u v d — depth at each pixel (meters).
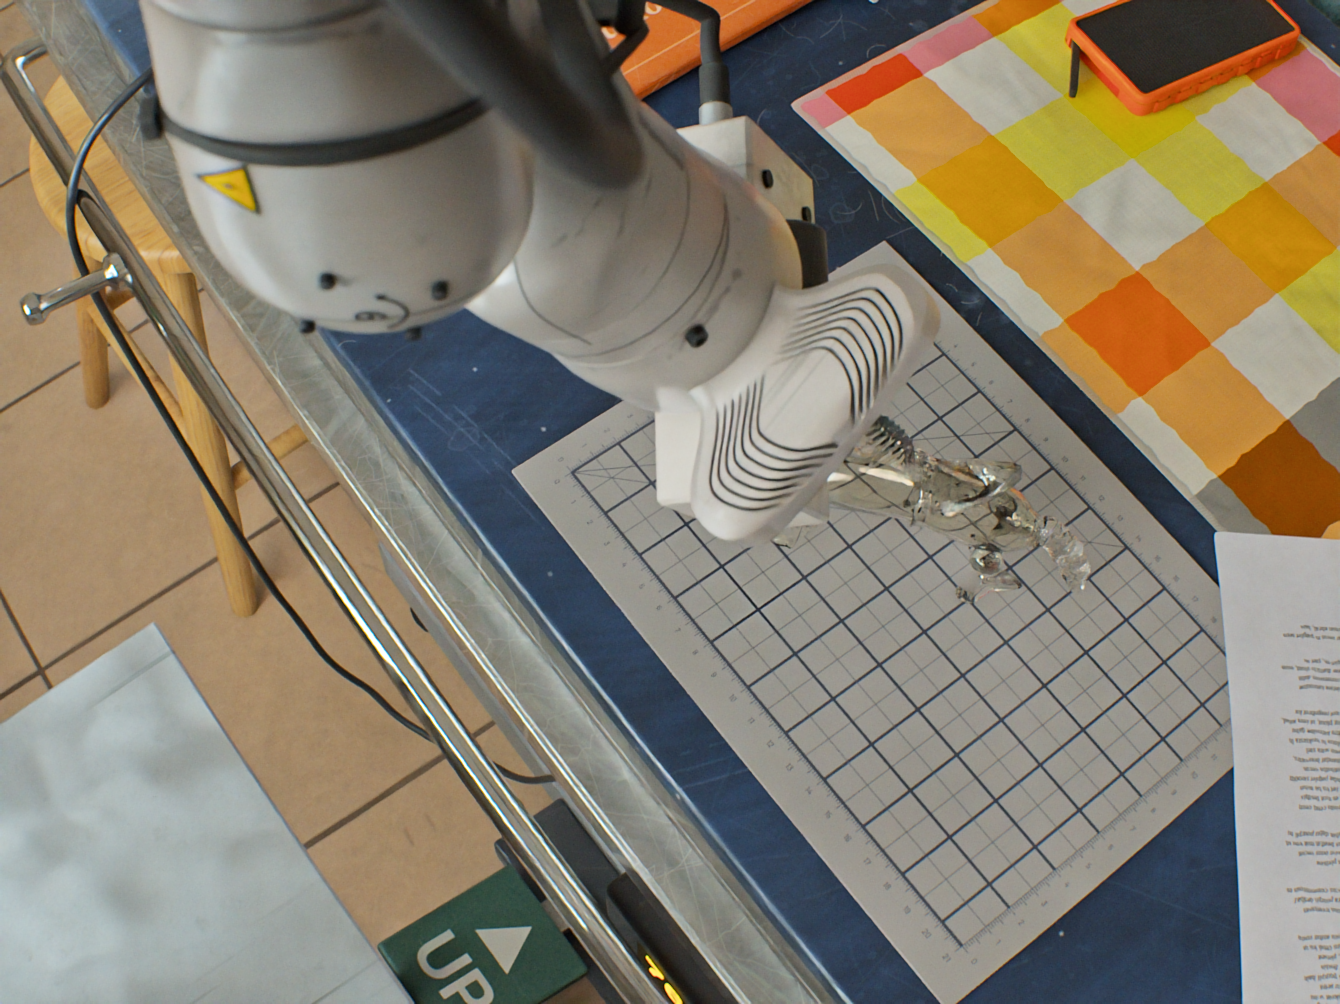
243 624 1.524
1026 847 0.644
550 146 0.158
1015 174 0.822
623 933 0.725
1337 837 0.646
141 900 0.598
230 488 1.410
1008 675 0.682
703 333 0.439
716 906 0.692
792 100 0.845
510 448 0.736
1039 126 0.840
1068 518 0.720
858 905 0.634
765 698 0.676
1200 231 0.807
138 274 0.837
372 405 0.761
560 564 0.708
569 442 0.736
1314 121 0.851
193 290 1.250
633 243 0.396
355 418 0.812
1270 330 0.777
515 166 0.309
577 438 0.737
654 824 0.710
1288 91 0.862
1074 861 0.641
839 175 0.820
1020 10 0.885
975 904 0.632
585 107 0.159
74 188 0.861
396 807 1.437
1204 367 0.765
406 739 1.470
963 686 0.679
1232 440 0.744
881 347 0.446
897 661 0.685
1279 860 0.641
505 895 1.265
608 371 0.451
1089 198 0.816
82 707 0.637
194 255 0.838
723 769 0.662
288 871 0.606
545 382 0.754
